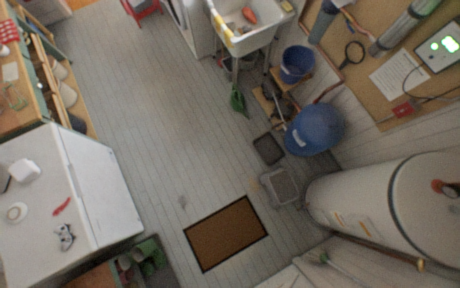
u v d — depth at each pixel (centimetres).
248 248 203.7
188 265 200.2
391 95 128.5
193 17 198.7
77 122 211.8
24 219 132.2
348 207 134.1
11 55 160.7
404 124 132.6
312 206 193.2
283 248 203.4
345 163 211.6
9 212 131.9
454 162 100.8
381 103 138.3
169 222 210.5
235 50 183.8
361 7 120.4
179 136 234.1
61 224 127.8
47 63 202.9
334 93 177.7
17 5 225.5
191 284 196.0
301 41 184.5
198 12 196.4
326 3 121.4
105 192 172.5
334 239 196.5
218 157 227.5
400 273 116.8
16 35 165.0
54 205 134.2
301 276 169.2
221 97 246.4
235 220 210.0
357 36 131.1
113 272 166.0
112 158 216.3
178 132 235.3
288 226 208.5
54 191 136.5
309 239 205.2
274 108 225.6
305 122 167.3
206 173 223.2
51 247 127.8
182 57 260.9
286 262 200.1
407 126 131.5
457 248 91.0
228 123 237.5
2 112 148.3
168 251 203.5
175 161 226.7
